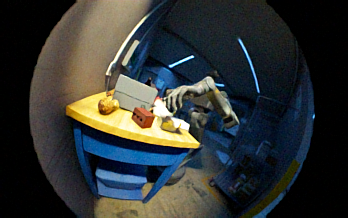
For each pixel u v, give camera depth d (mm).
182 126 346
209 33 1352
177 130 425
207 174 1295
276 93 1344
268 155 498
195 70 3867
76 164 164
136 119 287
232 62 1889
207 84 347
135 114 306
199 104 865
